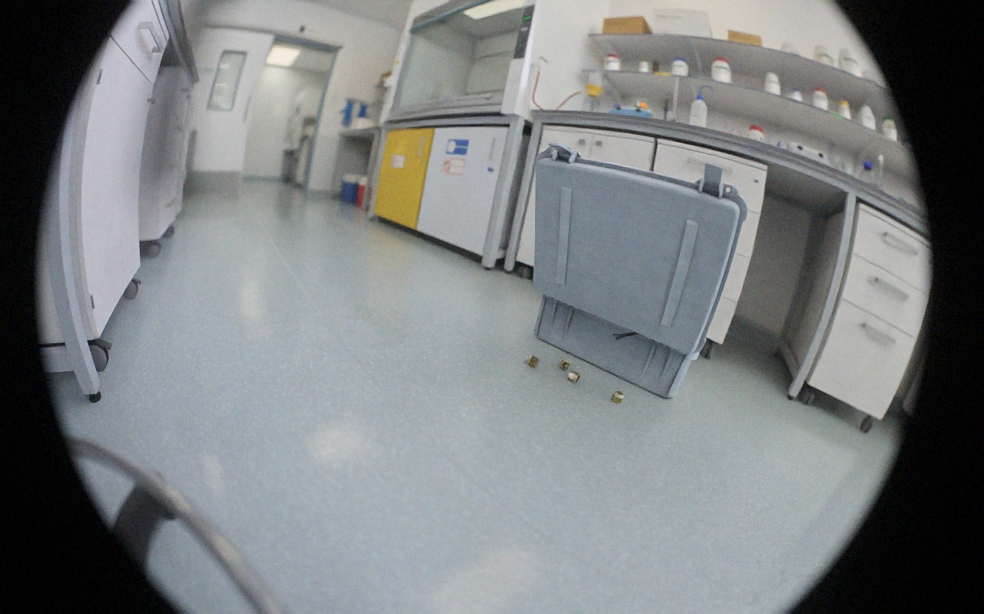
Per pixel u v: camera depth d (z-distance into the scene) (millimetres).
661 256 623
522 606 238
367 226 2369
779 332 1271
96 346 278
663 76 1339
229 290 832
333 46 3186
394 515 348
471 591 254
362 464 422
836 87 682
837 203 728
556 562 307
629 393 780
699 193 518
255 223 1794
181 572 122
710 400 775
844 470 357
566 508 407
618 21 1478
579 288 816
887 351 447
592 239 730
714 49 1140
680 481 461
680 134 1071
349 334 802
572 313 939
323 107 3492
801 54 869
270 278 1014
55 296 150
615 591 252
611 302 763
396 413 563
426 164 2124
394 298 1113
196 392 409
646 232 627
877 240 492
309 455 402
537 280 907
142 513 84
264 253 1259
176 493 117
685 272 591
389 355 755
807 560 178
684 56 1378
